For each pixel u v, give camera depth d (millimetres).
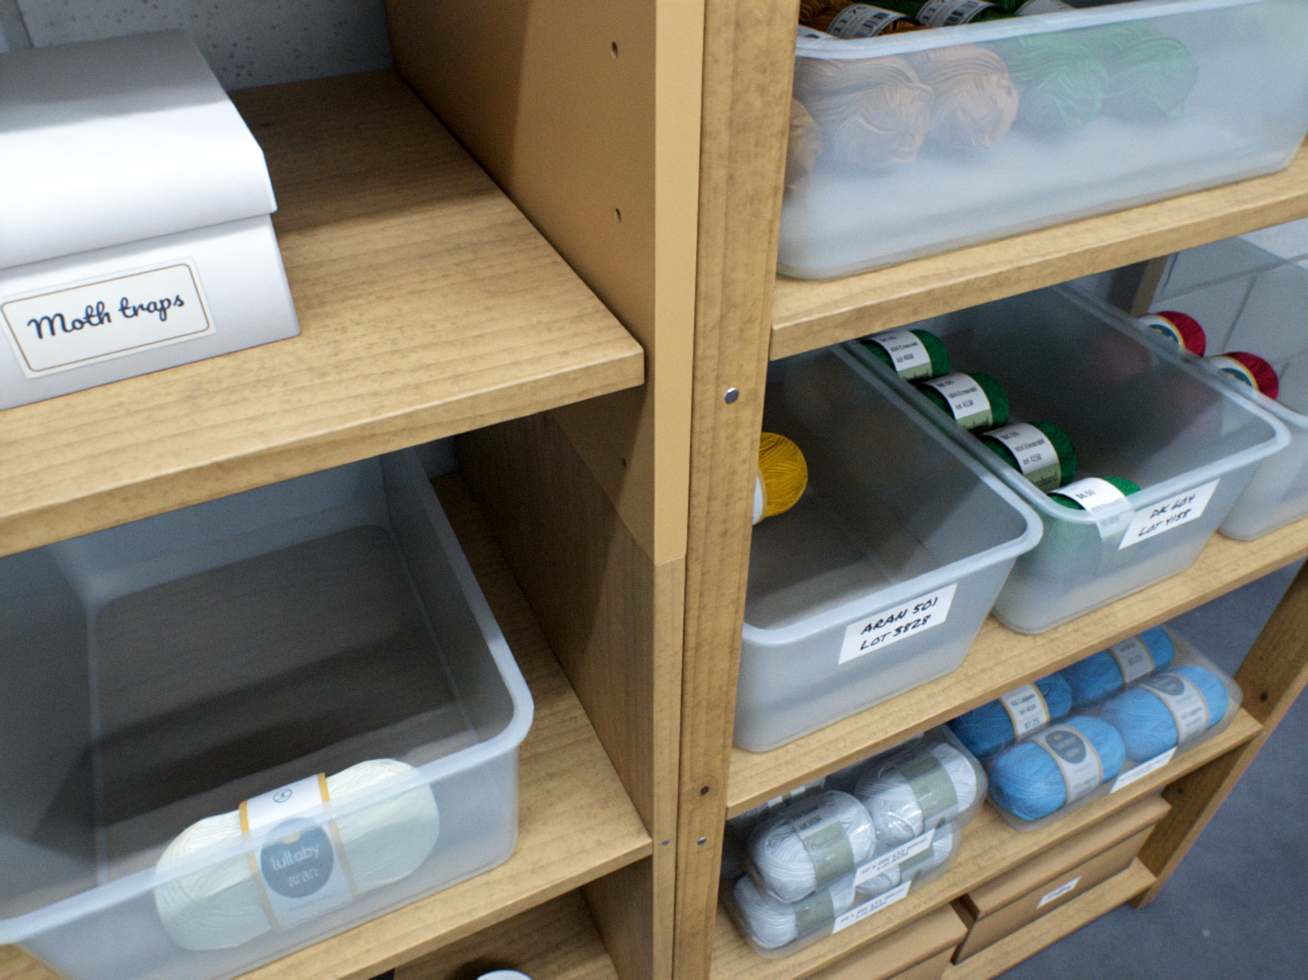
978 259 464
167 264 359
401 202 508
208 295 374
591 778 677
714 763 615
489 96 502
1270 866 1530
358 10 667
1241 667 1172
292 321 397
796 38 337
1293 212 536
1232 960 1415
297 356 391
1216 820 1594
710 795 639
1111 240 481
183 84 411
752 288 396
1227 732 1158
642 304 391
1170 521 739
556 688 738
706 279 382
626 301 406
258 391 371
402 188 522
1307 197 534
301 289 434
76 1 593
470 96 535
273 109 622
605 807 660
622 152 365
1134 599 810
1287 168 556
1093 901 1386
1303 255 1405
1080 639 776
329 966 576
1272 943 1434
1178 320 1013
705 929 770
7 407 361
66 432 351
